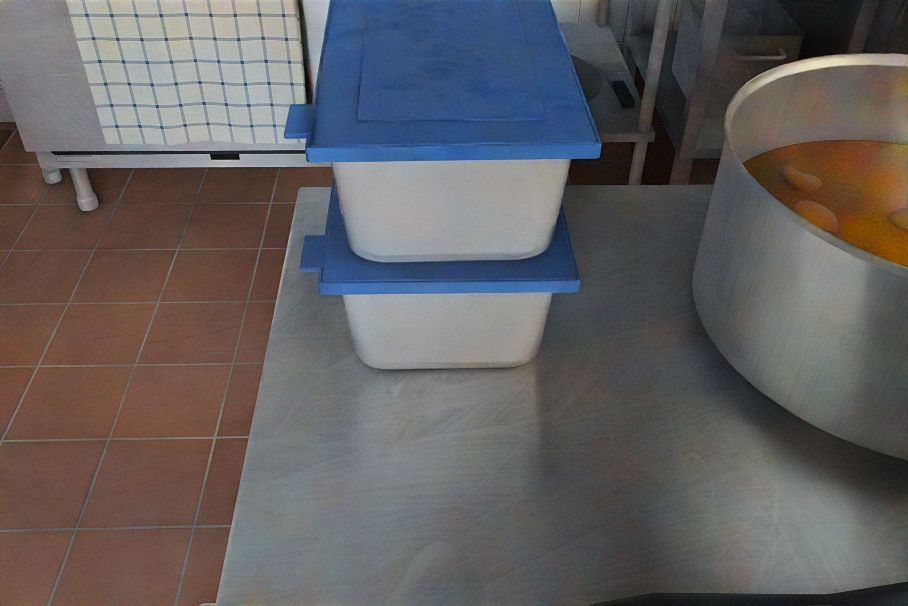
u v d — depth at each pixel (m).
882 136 0.570
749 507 0.432
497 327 0.533
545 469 0.448
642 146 2.126
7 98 1.896
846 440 0.440
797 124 0.558
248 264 2.034
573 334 0.529
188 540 1.449
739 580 0.400
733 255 0.456
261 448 0.456
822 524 0.424
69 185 2.286
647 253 0.595
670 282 0.570
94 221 2.161
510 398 0.487
